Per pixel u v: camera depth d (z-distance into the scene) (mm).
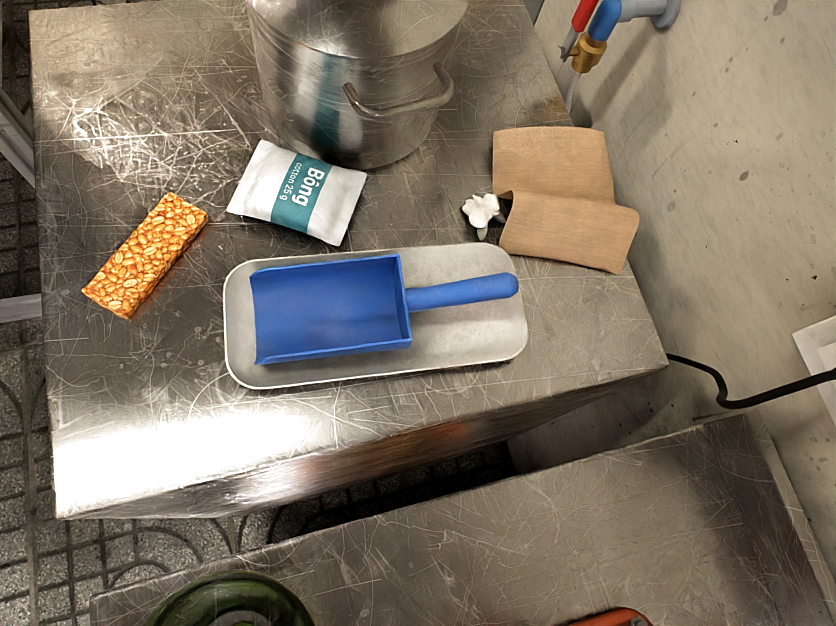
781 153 499
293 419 497
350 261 501
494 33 684
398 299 521
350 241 563
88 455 464
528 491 563
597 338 565
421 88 510
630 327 574
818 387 464
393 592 515
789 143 489
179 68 605
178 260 532
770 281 537
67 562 1220
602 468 581
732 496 587
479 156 620
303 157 553
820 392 463
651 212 689
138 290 503
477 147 624
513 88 659
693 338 660
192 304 519
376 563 521
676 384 707
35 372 1343
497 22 691
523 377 540
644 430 798
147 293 512
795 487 557
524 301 567
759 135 517
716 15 538
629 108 691
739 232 562
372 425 505
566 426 1049
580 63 636
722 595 555
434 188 598
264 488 677
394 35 446
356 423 503
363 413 507
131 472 465
